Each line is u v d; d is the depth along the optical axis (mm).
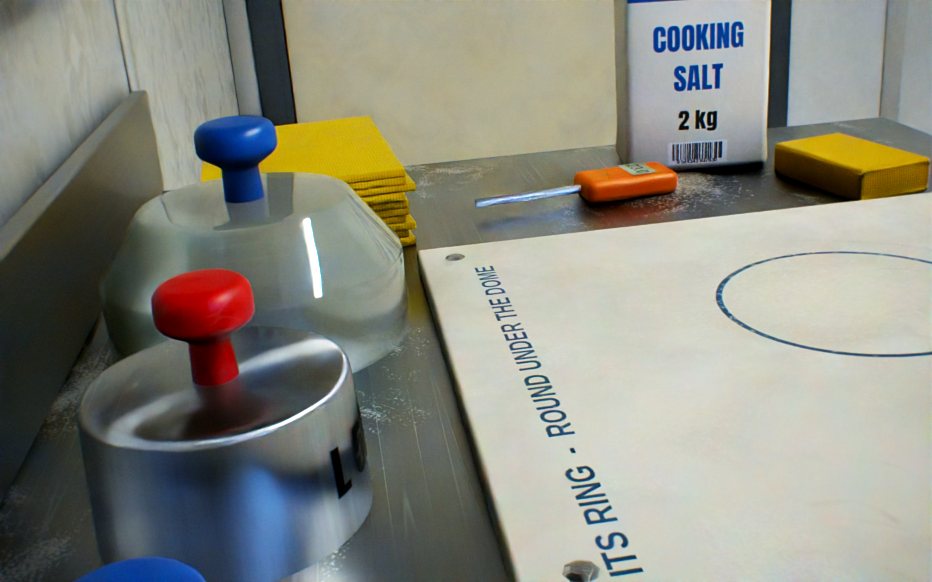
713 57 823
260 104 1926
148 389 397
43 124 641
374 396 513
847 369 480
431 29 1930
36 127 625
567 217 768
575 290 596
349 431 399
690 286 590
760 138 849
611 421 449
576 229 740
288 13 1882
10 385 466
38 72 643
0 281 469
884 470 398
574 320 555
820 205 715
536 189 844
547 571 354
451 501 420
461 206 813
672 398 465
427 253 675
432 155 2011
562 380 489
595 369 498
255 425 364
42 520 427
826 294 566
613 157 925
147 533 369
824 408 447
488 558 383
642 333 534
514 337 539
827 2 2026
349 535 400
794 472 401
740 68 827
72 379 556
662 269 619
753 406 453
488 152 2027
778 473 401
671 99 835
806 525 369
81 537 414
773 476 400
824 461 407
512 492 401
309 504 380
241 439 360
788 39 2032
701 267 618
